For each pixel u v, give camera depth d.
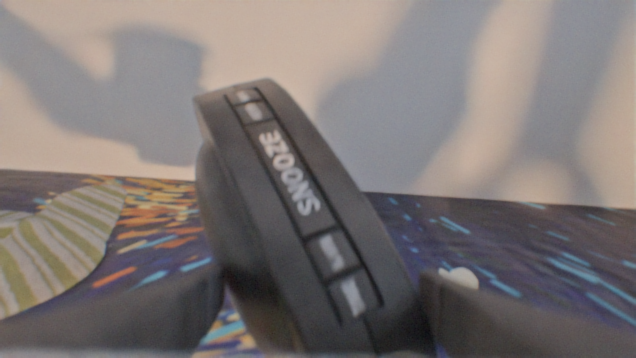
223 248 0.122
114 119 0.480
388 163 0.466
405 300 0.105
